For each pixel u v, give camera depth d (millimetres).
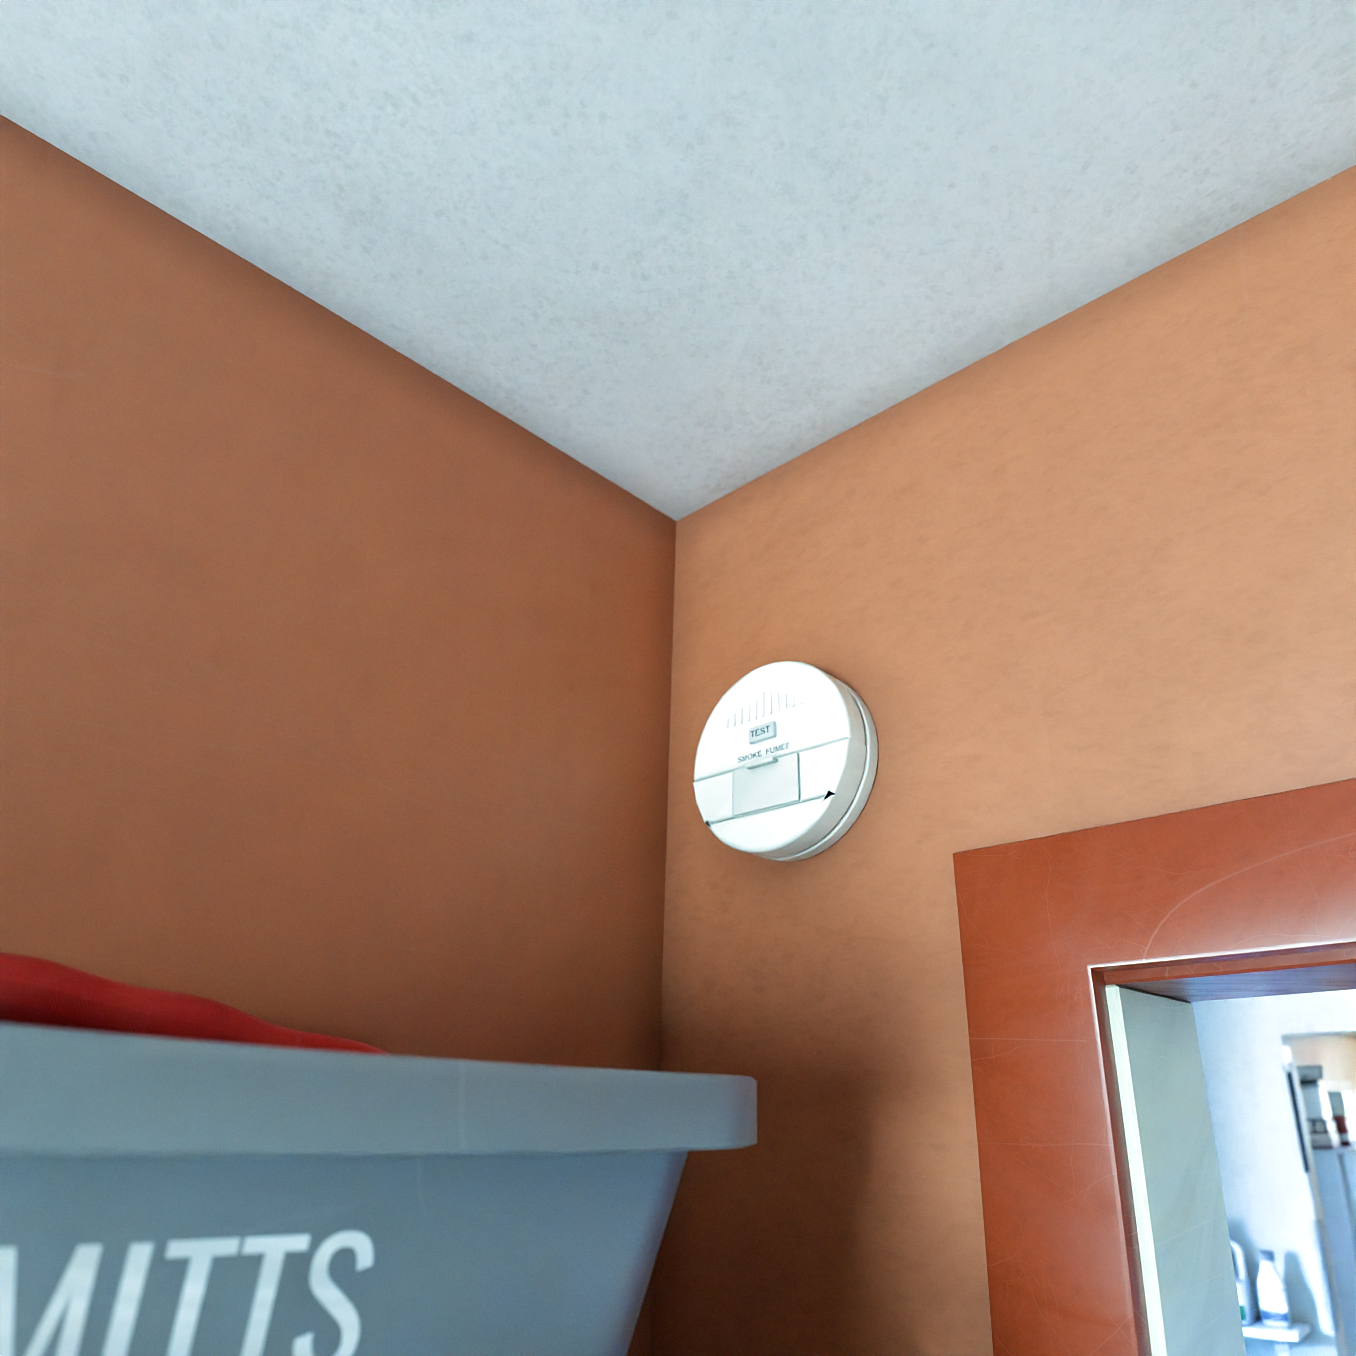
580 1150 242
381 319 606
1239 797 429
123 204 509
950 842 530
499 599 640
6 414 436
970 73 447
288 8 423
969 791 532
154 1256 185
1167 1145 435
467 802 575
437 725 574
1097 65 440
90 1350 175
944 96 459
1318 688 419
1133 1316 377
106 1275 179
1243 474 475
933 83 453
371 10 425
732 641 715
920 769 560
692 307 593
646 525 783
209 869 451
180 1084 177
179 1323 187
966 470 606
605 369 647
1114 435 536
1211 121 463
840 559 662
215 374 526
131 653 451
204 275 537
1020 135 477
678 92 462
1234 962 407
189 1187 192
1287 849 394
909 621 601
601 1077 253
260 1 420
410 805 545
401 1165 226
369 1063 207
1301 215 493
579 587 702
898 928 536
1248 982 436
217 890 451
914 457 642
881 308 590
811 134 481
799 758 586
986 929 481
